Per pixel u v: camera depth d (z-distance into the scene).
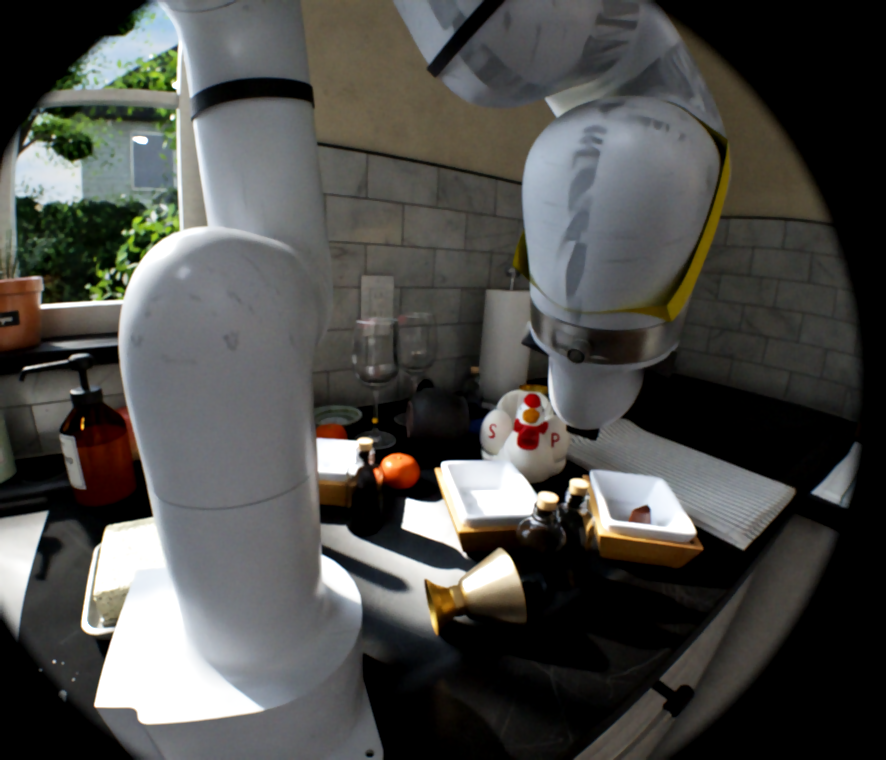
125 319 0.139
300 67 0.231
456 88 0.153
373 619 0.309
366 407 0.797
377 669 0.266
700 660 0.527
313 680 0.183
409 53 0.671
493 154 0.822
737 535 0.398
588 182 0.139
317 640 0.204
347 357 0.760
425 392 0.580
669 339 0.178
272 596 0.178
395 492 0.496
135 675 0.173
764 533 0.409
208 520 0.157
